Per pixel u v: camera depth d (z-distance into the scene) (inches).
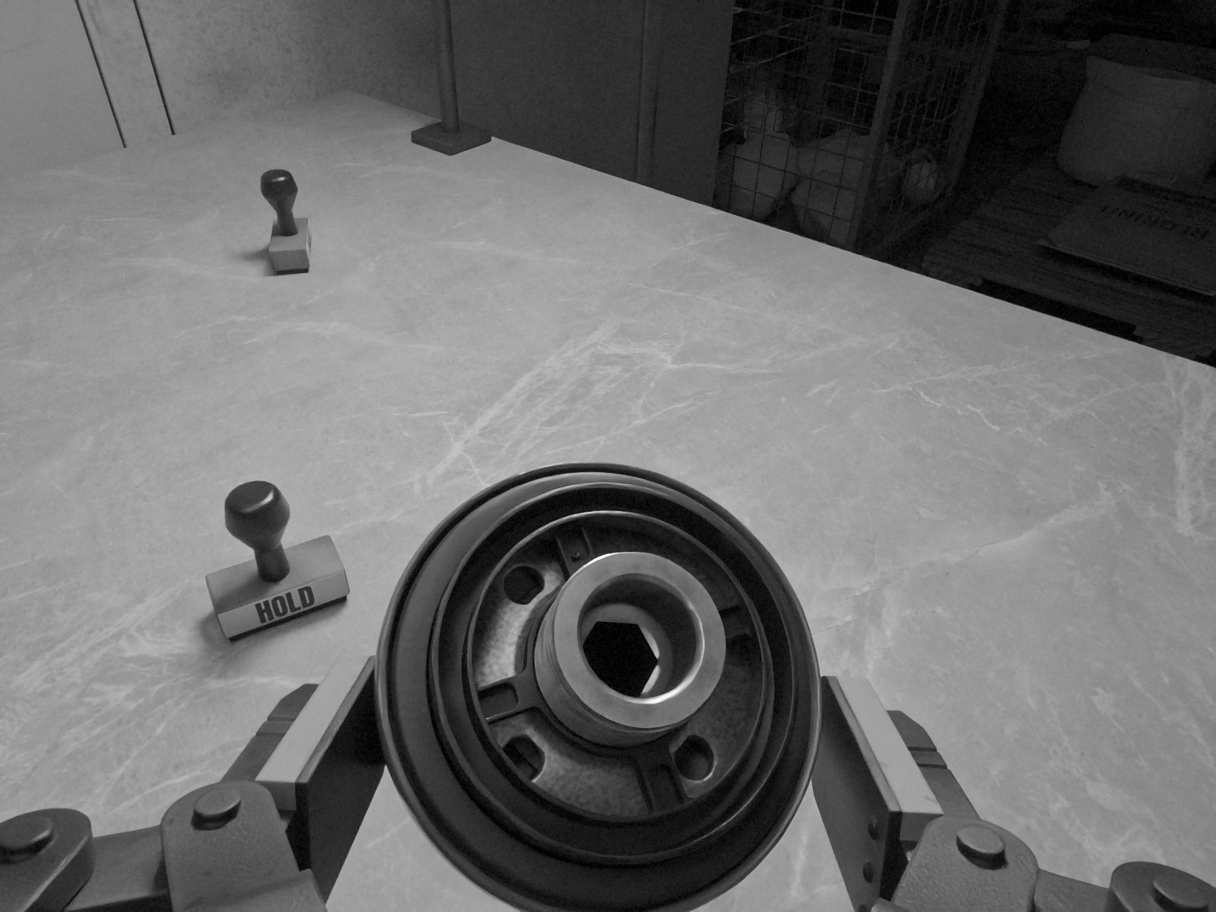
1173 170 90.33
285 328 23.98
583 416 21.01
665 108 67.67
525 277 26.58
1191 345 71.57
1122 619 16.30
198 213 29.79
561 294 25.78
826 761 5.39
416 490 18.80
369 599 16.35
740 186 92.34
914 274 27.15
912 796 4.31
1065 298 76.07
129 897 3.72
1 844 3.64
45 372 22.09
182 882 3.54
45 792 13.26
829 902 12.17
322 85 44.52
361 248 27.93
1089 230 78.17
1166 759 14.02
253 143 35.17
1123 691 15.03
